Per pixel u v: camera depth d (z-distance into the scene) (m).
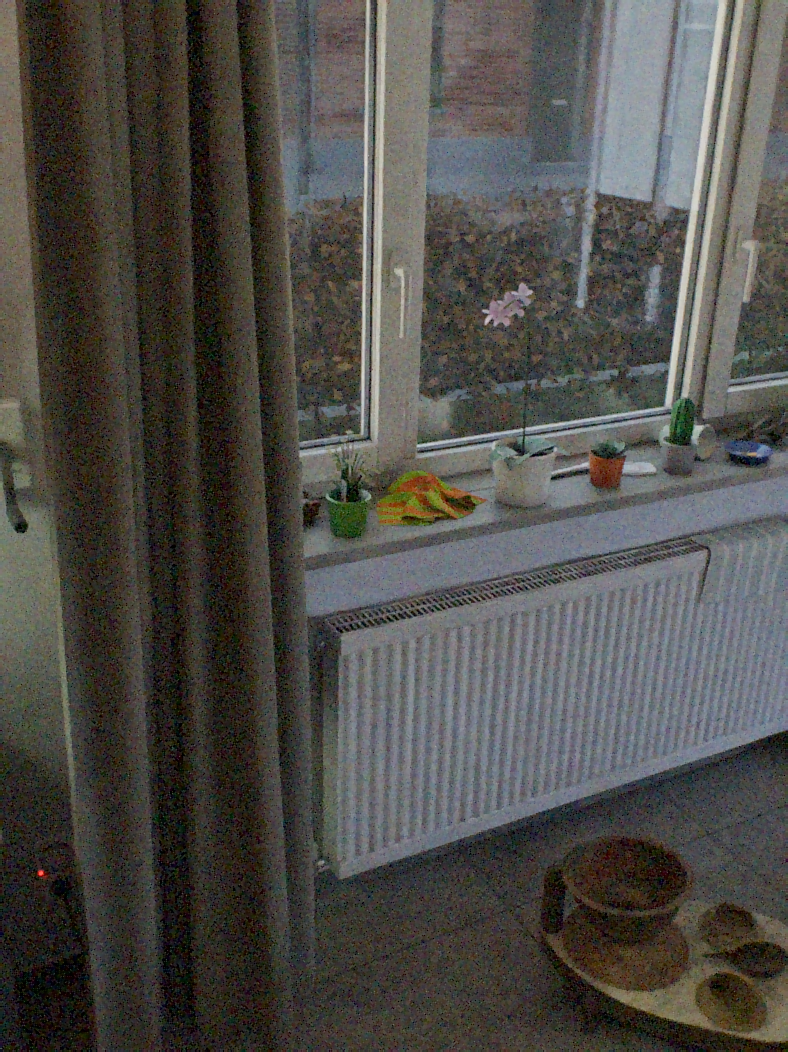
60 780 2.132
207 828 1.952
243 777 1.974
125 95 1.472
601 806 2.895
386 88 2.007
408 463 2.357
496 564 2.452
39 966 2.263
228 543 1.806
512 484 2.240
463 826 2.548
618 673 2.608
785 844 2.777
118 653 1.701
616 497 2.330
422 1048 2.186
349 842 2.398
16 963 2.240
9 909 2.185
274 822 1.926
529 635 2.425
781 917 2.543
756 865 2.703
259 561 1.739
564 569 2.488
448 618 2.295
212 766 1.922
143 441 1.675
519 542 2.460
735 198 2.490
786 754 3.134
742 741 2.934
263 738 1.855
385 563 2.307
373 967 2.372
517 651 2.426
